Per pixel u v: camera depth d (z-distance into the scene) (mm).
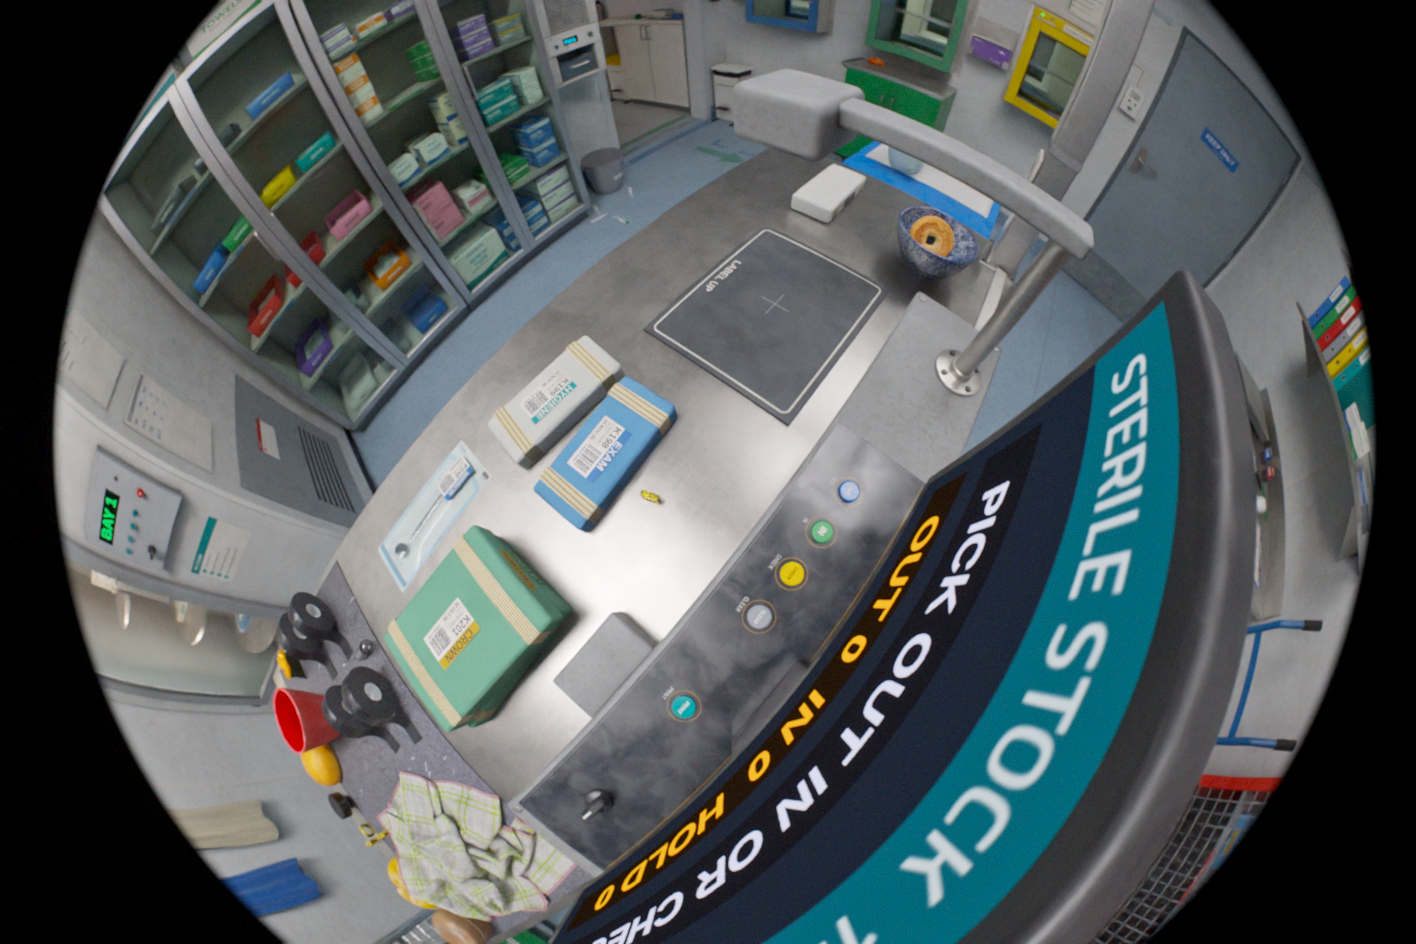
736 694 305
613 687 347
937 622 130
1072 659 55
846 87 259
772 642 323
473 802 296
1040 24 678
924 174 836
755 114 278
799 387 514
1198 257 903
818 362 528
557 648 398
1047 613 74
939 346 440
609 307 585
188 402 396
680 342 548
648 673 315
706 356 537
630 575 431
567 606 405
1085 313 1726
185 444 345
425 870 222
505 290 1841
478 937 154
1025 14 734
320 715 284
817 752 131
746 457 483
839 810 86
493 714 361
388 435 1532
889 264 611
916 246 518
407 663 312
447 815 282
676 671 315
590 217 2046
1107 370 99
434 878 214
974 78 1317
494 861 238
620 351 551
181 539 312
